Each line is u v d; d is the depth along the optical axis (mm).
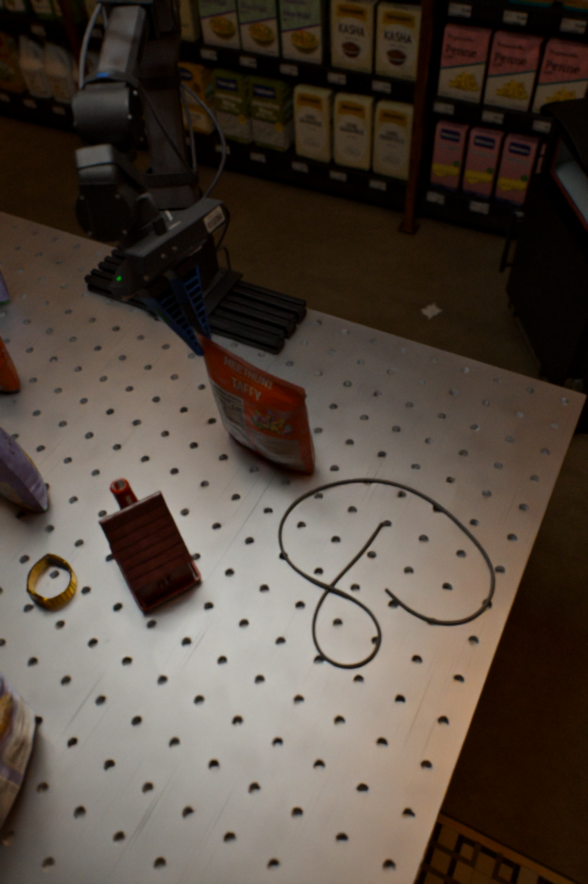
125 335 1166
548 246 1728
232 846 706
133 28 806
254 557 901
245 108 2477
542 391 1046
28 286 1256
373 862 691
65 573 902
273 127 2482
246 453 1004
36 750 771
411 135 2178
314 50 2207
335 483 959
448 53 2031
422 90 2059
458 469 968
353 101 2277
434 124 2610
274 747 772
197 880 690
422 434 1008
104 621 859
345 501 946
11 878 700
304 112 2382
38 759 766
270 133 2506
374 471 973
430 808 717
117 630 851
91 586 888
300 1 2114
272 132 2499
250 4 2192
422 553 893
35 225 1367
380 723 770
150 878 693
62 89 2802
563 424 1006
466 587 861
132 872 697
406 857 692
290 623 845
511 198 2269
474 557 885
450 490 948
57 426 1053
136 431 1039
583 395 1037
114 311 1203
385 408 1041
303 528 938
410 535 909
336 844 702
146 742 770
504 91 2036
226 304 1154
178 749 764
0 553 925
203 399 1071
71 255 1304
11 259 1305
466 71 2042
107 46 789
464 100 2108
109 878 695
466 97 2098
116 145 745
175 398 1075
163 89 976
